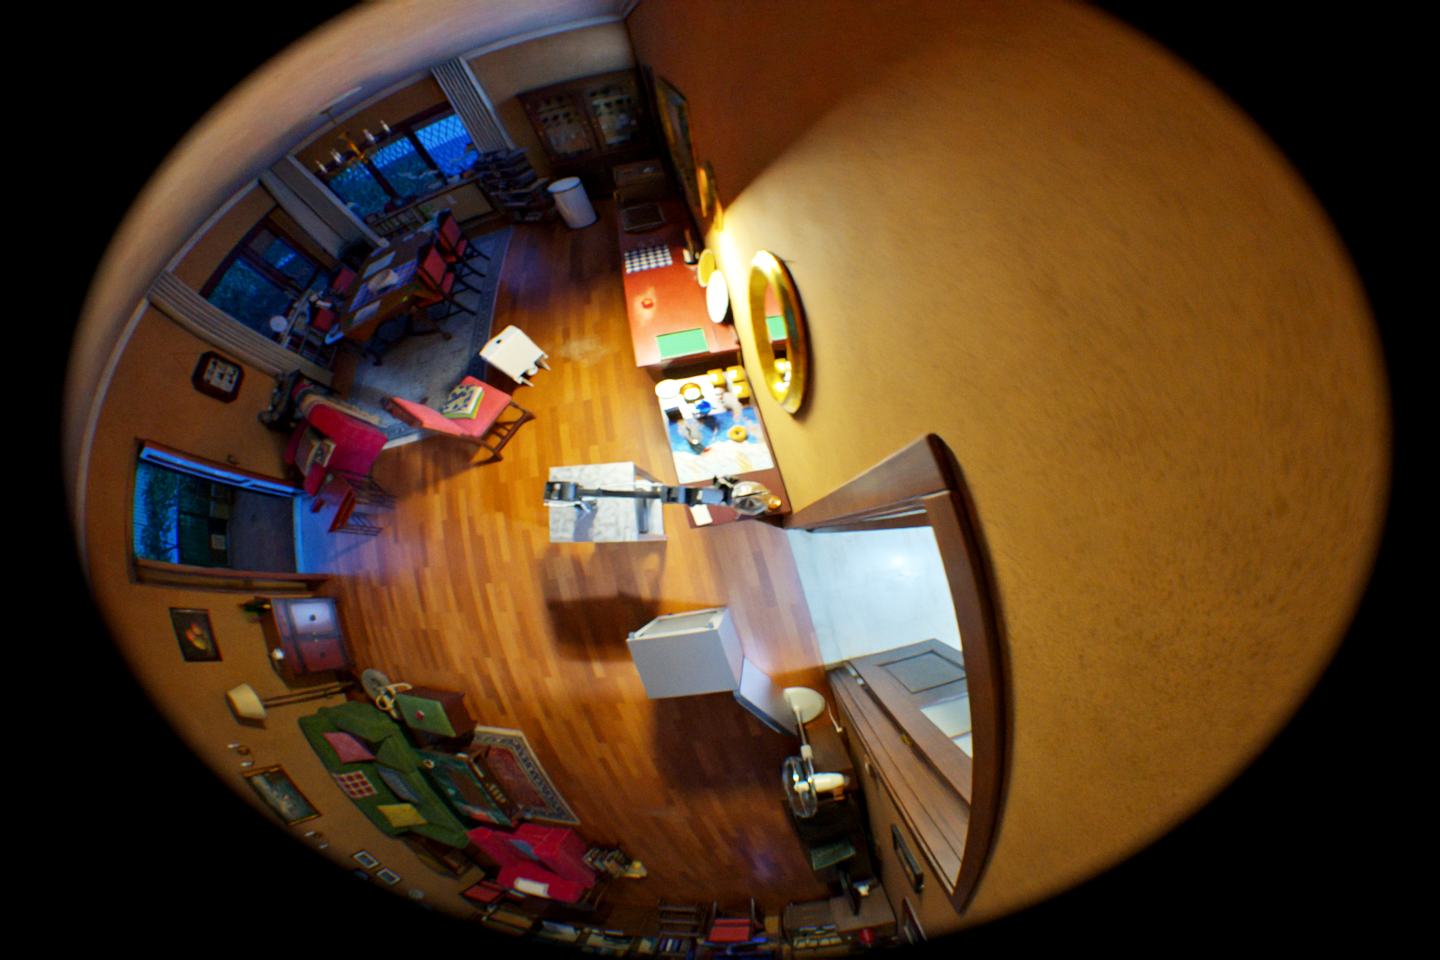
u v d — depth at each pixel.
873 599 2.228
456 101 1.808
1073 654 0.179
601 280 3.289
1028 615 0.244
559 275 3.372
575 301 3.216
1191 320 0.084
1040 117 0.087
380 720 1.598
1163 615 0.107
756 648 2.163
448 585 2.382
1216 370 0.078
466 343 3.154
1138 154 0.056
